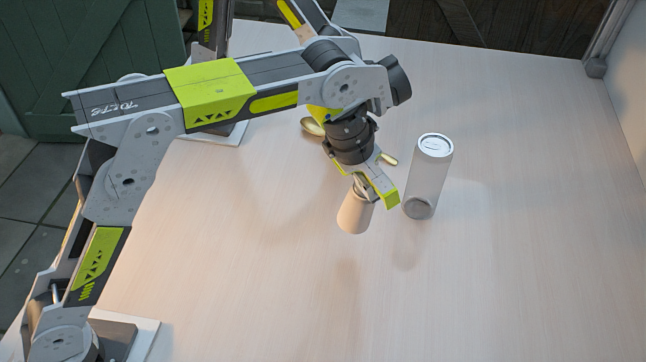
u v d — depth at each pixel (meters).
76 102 0.442
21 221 2.005
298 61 0.528
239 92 0.472
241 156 1.019
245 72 0.503
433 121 1.116
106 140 0.435
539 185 0.985
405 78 0.585
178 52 1.943
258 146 1.042
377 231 0.894
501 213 0.932
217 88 0.473
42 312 0.551
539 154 1.049
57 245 1.923
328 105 0.537
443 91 1.196
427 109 1.146
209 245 0.862
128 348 0.709
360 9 2.314
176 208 0.918
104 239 0.510
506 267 0.847
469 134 1.088
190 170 0.987
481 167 1.017
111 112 0.437
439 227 0.904
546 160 1.037
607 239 0.896
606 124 1.126
